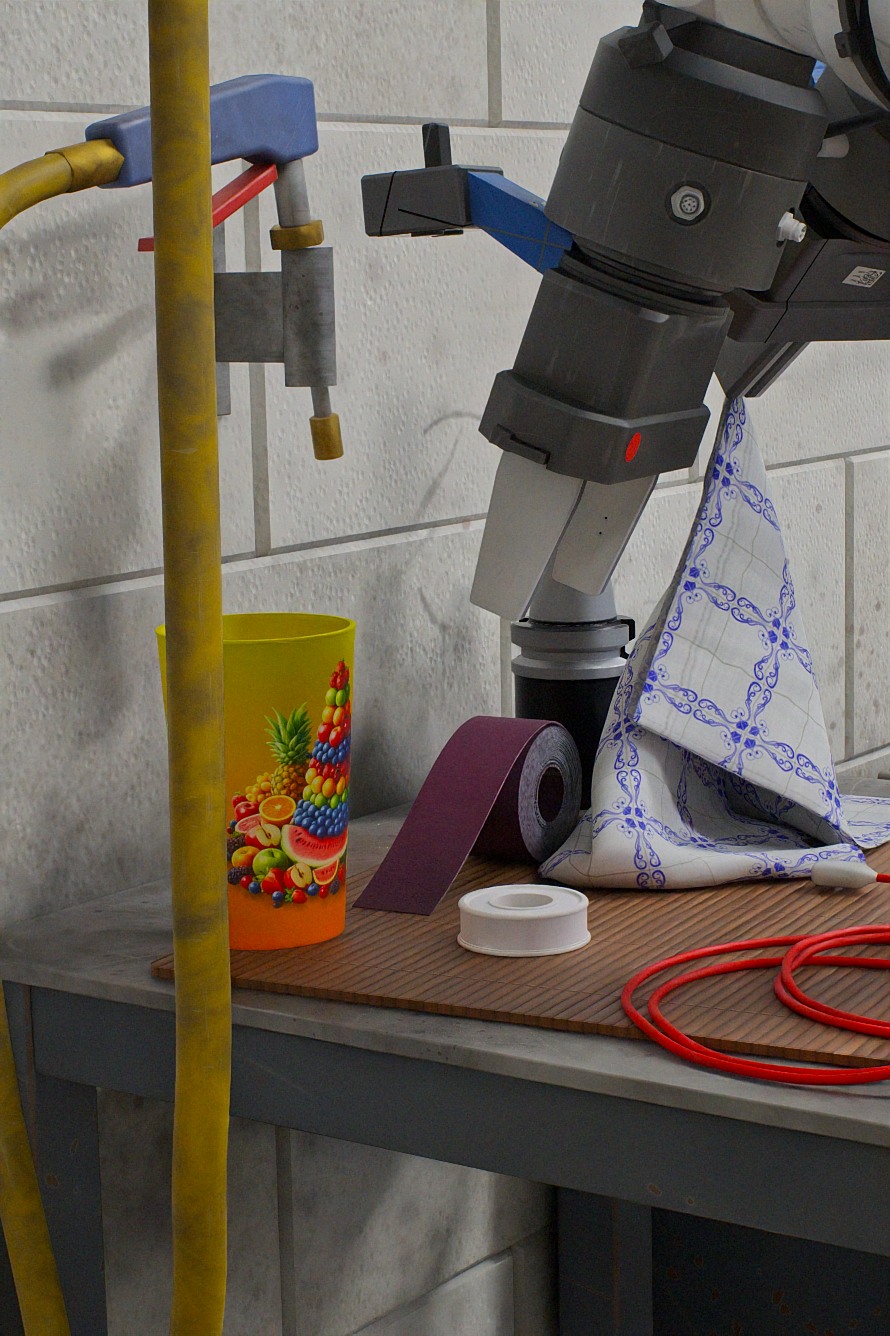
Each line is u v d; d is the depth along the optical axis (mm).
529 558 981
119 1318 1221
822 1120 869
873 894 1137
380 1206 1384
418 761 1382
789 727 1186
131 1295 1227
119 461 1180
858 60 760
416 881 1138
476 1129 962
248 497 1255
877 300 1151
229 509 1244
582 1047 946
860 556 1780
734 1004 979
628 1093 912
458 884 1173
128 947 1096
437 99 1354
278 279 1180
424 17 1340
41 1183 1097
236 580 1250
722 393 1613
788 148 944
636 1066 923
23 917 1150
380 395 1333
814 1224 886
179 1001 768
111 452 1175
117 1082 1062
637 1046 946
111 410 1173
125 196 1171
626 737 1178
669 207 942
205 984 763
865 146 1062
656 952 1053
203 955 761
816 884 1147
